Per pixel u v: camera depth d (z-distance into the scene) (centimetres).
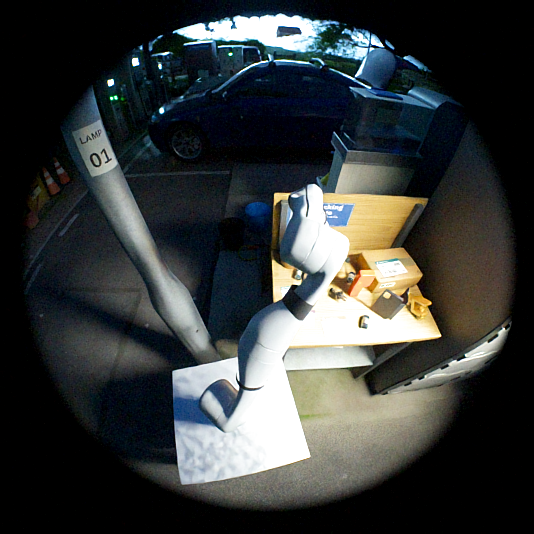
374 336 82.1
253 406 72.5
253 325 40.9
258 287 203.3
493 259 61.5
